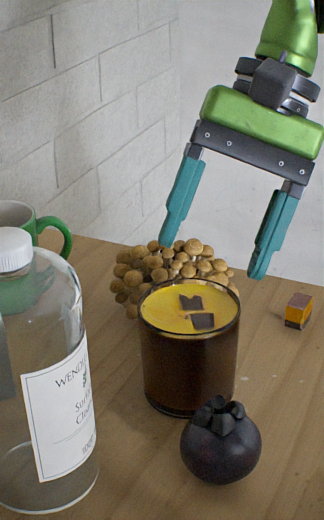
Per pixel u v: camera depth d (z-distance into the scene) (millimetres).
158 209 1612
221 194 1676
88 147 1268
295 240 1648
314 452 569
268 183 1611
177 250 733
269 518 511
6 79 1007
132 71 1361
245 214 1673
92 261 844
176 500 530
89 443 517
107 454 574
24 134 1079
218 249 1750
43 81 1100
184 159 563
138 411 619
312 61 548
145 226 1564
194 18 1499
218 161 1639
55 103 1140
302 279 1688
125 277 692
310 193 1577
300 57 539
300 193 566
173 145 1616
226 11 1461
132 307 679
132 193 1472
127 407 624
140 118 1435
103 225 1381
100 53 1240
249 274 587
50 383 460
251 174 1619
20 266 447
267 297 770
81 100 1213
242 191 1649
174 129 1604
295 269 1684
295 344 697
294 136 549
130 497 533
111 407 624
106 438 591
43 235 902
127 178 1435
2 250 439
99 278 811
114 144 1356
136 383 652
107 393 641
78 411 491
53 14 1079
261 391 638
